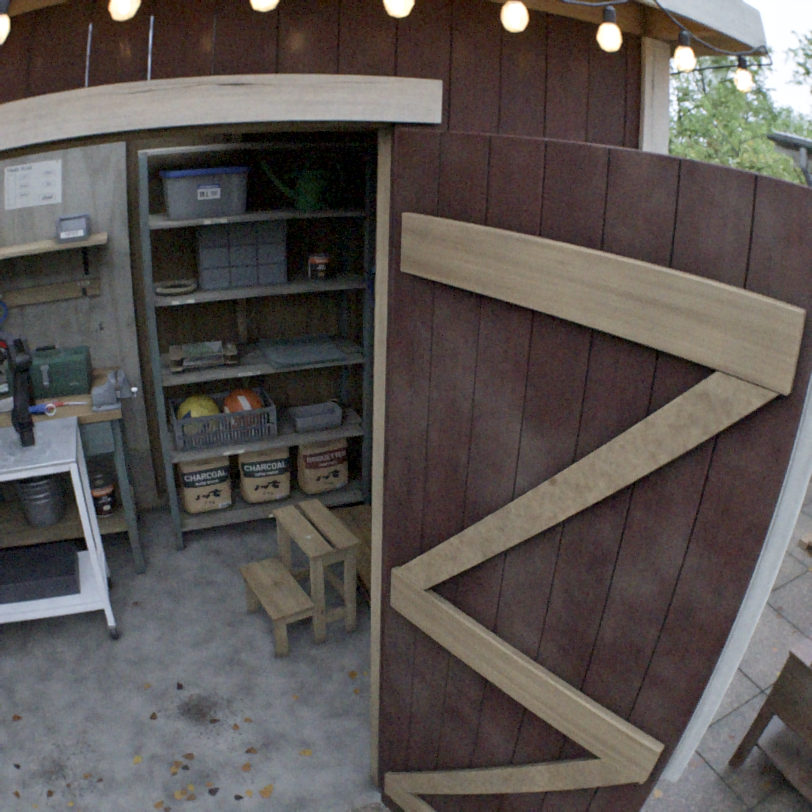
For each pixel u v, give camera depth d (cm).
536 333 105.5
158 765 206.4
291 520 273.9
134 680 244.6
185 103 104.1
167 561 320.3
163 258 318.5
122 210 293.8
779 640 265.8
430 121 122.1
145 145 292.5
